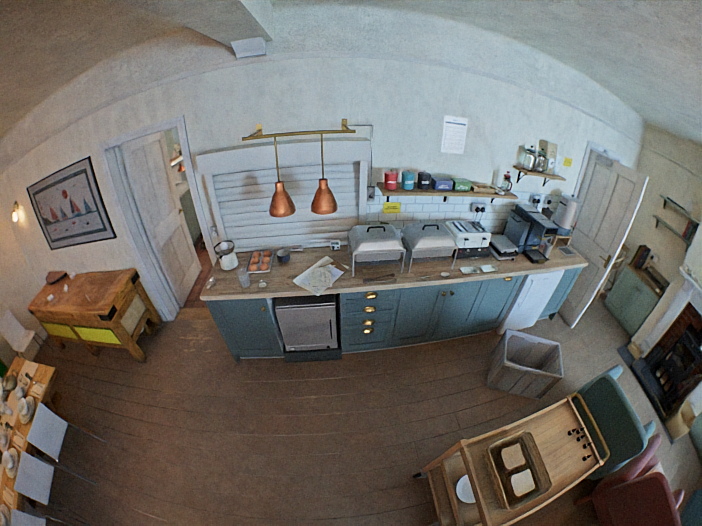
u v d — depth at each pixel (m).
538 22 0.810
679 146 1.163
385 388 2.029
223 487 1.245
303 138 1.679
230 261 1.814
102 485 0.884
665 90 0.572
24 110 0.684
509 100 1.598
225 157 1.514
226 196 1.806
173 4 0.425
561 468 0.691
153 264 2.211
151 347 2.183
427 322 2.125
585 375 1.858
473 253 1.980
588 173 1.969
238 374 2.077
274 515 1.137
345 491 1.326
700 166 0.901
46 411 0.725
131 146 1.676
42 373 0.914
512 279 1.963
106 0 0.328
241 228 1.953
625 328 2.209
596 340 2.194
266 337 1.992
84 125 1.176
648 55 0.406
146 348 2.160
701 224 0.955
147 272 2.108
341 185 1.892
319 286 1.722
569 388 1.788
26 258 1.621
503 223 2.306
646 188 1.911
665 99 0.681
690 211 1.166
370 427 1.743
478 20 1.102
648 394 1.355
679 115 0.698
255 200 1.855
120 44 0.830
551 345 1.857
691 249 1.136
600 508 0.640
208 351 2.247
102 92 1.088
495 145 1.834
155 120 1.373
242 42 1.115
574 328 2.400
